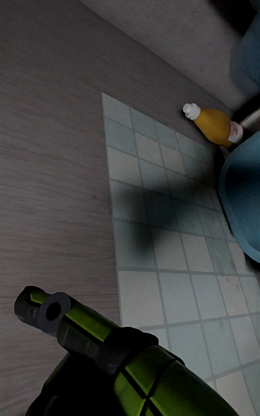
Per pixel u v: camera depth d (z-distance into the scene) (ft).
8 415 0.628
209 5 2.268
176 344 1.030
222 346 1.184
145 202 1.348
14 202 0.898
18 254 0.821
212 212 1.746
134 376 0.223
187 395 0.202
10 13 1.417
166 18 2.312
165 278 1.170
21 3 1.533
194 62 2.759
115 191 1.244
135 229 1.202
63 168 1.112
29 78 1.256
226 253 1.599
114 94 1.696
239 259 1.662
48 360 0.725
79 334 0.285
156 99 2.077
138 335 0.271
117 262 1.044
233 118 3.280
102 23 2.170
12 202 0.893
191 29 2.430
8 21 1.372
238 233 1.511
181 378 0.218
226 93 3.201
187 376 0.223
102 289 0.946
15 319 0.726
